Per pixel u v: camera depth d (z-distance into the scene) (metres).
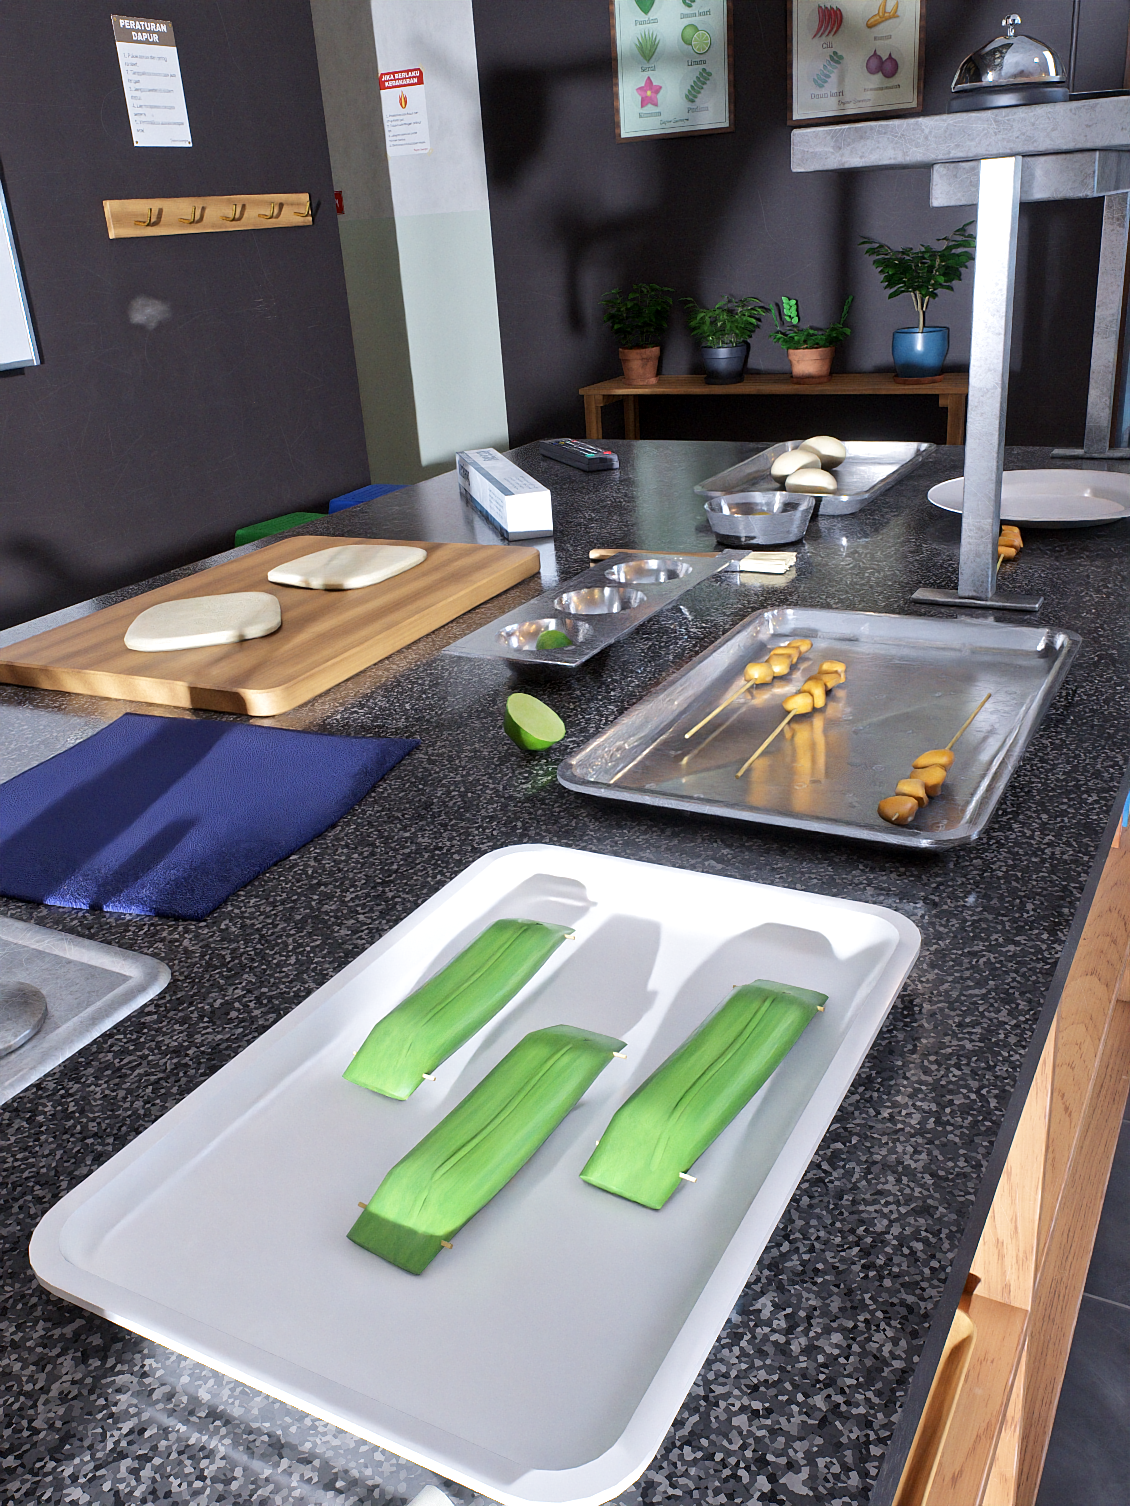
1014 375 4.361
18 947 0.633
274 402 3.923
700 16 4.412
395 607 1.085
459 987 0.542
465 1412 0.369
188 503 3.669
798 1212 0.435
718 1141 0.468
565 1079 0.483
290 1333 0.400
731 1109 0.467
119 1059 0.544
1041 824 0.683
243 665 0.967
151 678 0.954
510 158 4.931
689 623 1.054
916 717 0.829
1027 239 4.191
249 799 0.781
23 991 0.581
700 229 4.685
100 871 0.703
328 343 4.103
